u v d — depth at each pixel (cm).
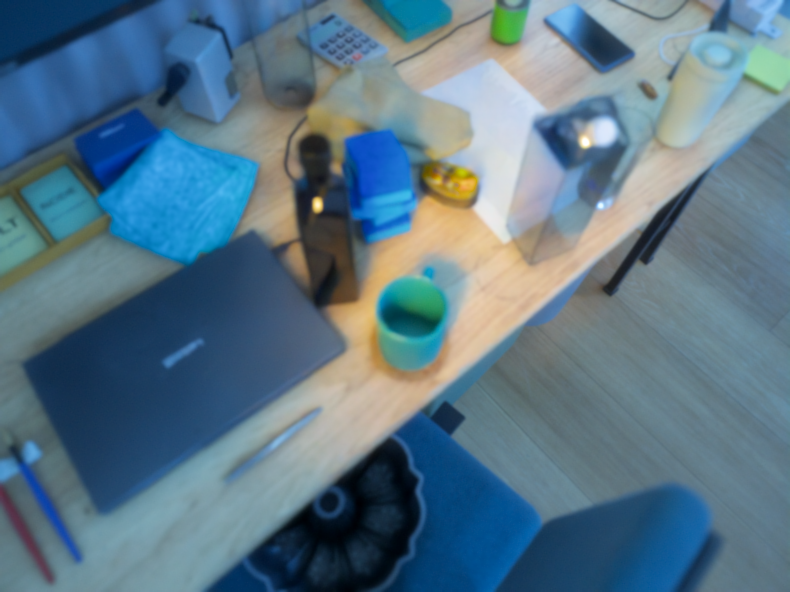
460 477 94.6
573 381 152.7
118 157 81.2
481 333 77.1
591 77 98.9
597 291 165.0
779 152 188.9
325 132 89.8
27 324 77.0
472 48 101.8
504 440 145.5
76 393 70.5
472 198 83.9
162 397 70.3
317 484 68.1
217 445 70.0
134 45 92.5
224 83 89.9
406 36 100.7
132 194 82.6
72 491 67.5
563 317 161.1
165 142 84.6
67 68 87.3
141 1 70.0
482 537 90.5
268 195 87.0
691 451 144.7
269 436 70.6
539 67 99.9
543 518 137.2
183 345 73.4
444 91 97.0
